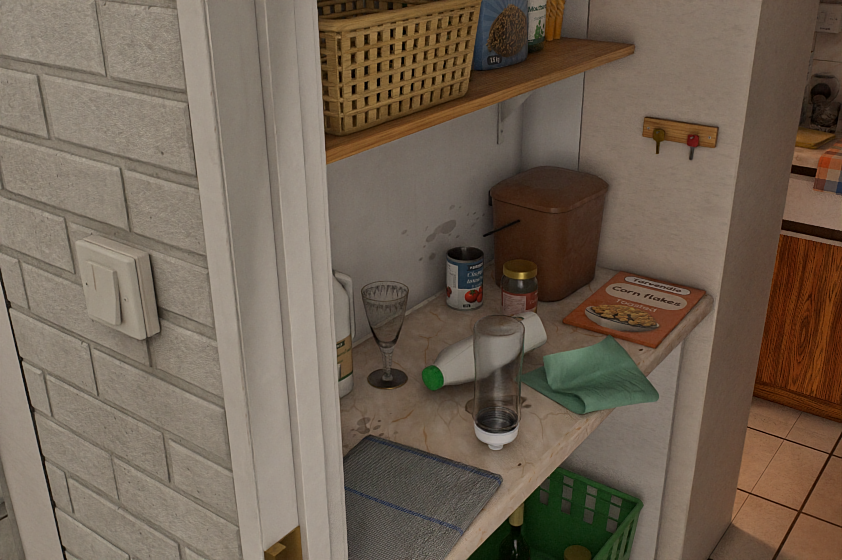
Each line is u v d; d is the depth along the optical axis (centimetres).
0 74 90.5
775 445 284.6
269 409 86.4
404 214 169.7
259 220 79.0
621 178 188.1
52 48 83.6
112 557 114.5
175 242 82.2
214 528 96.3
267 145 77.6
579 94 187.2
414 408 146.6
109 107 81.2
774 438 288.1
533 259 179.0
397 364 159.8
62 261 96.0
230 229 76.6
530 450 135.6
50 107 87.1
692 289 185.3
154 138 78.7
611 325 170.9
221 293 80.1
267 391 85.5
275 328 84.3
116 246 86.5
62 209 92.5
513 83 143.9
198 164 75.7
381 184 161.7
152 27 73.8
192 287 83.3
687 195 180.6
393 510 121.2
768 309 290.6
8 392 115.8
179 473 96.6
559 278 179.7
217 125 72.9
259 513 89.5
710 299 183.8
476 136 183.6
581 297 184.2
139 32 75.0
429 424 142.3
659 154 181.1
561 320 174.9
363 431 140.7
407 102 124.2
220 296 80.3
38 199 94.4
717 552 240.1
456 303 178.7
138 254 84.7
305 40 78.6
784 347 291.8
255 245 79.4
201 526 97.8
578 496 216.7
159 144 78.6
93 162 86.0
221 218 76.4
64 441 111.4
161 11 72.5
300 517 94.3
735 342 204.8
